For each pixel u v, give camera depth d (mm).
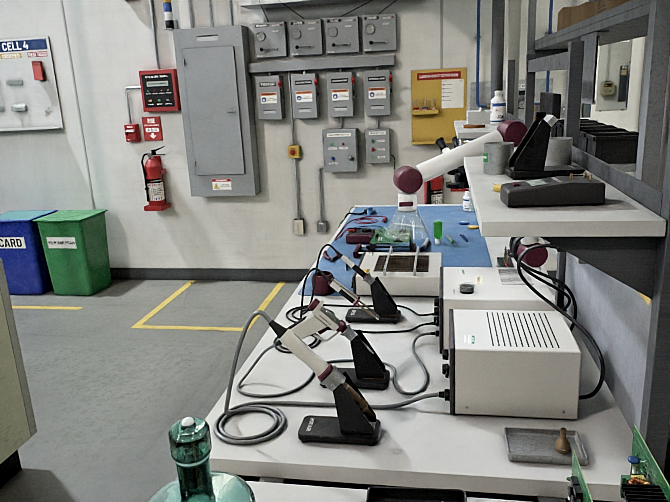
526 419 1059
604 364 1075
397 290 1676
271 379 1250
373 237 2078
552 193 877
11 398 2355
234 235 4718
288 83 4293
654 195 823
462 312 1201
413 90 4183
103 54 4503
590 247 827
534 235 808
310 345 1399
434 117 4208
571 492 713
